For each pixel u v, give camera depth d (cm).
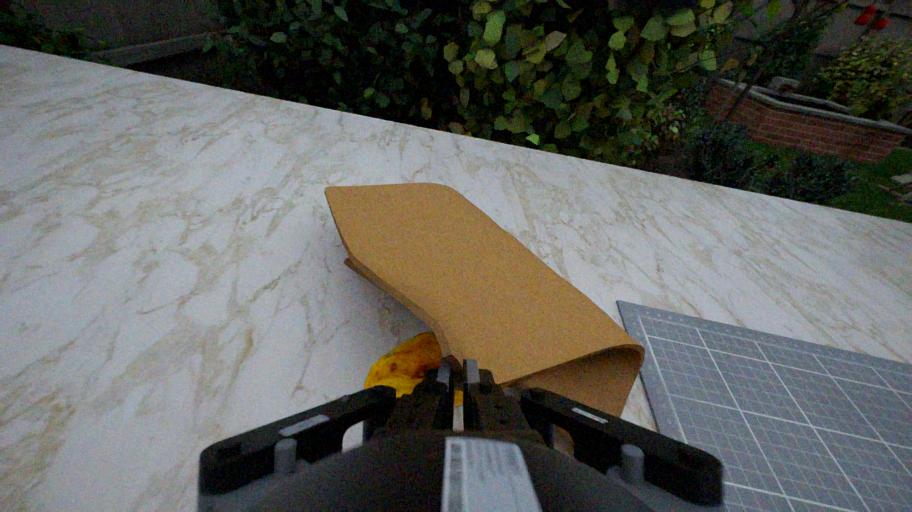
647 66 95.0
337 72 121.5
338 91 135.2
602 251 36.2
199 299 23.6
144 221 28.7
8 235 25.3
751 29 521.1
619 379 23.5
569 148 127.5
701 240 41.6
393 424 8.7
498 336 20.6
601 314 23.3
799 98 467.3
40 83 45.8
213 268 26.0
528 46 103.7
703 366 25.8
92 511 14.6
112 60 177.9
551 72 107.1
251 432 9.2
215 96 52.0
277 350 21.6
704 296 33.1
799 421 23.4
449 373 14.5
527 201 42.1
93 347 19.9
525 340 20.7
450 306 20.8
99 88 47.6
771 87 468.5
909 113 396.7
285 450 8.5
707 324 29.6
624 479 8.4
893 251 48.0
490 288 23.2
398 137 51.1
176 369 19.7
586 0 94.9
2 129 35.9
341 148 45.2
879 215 284.5
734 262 38.8
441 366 15.5
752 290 35.1
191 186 33.5
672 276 34.8
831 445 22.4
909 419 25.1
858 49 489.9
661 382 24.1
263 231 30.1
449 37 115.7
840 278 39.9
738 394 24.4
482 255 25.7
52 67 50.6
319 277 27.0
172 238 27.7
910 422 24.9
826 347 29.7
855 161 400.1
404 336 24.0
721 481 7.6
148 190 31.9
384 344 23.2
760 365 26.9
